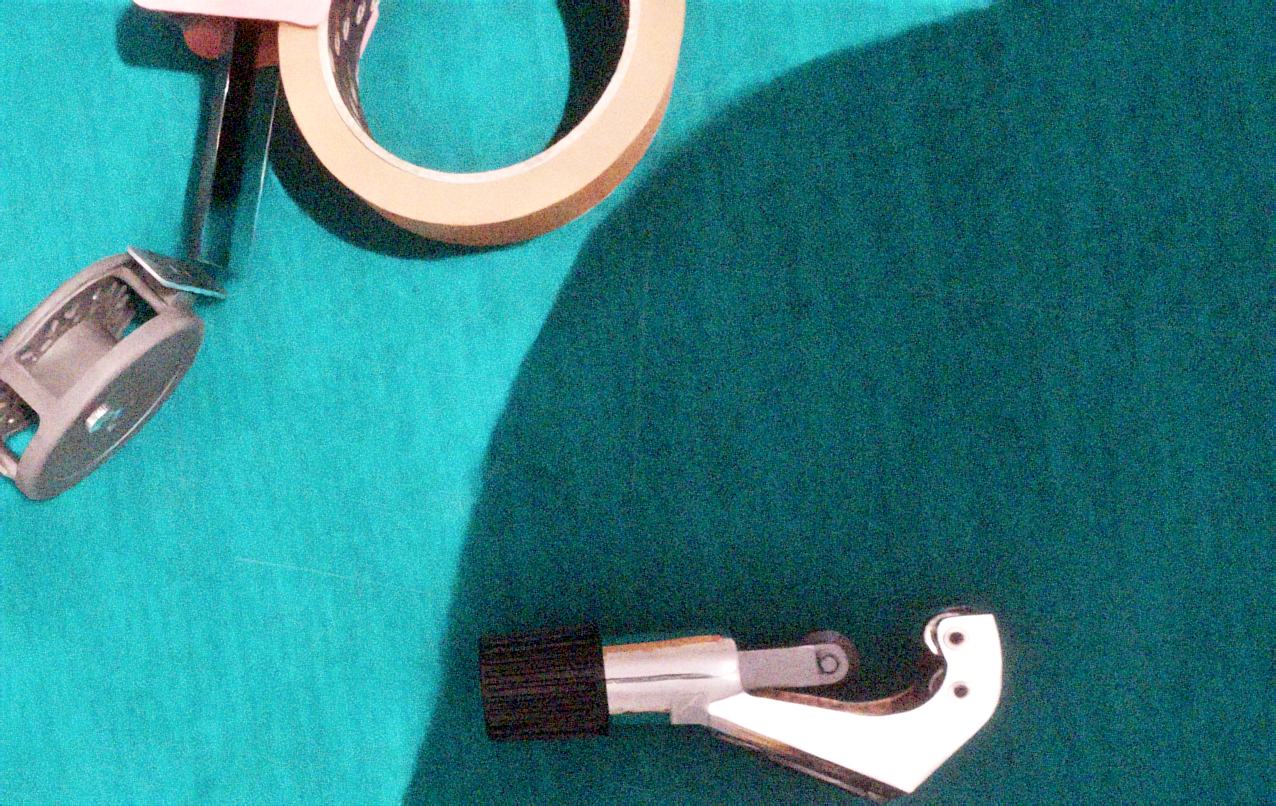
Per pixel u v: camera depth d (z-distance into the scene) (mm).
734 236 414
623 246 422
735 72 410
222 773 470
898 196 401
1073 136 389
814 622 417
